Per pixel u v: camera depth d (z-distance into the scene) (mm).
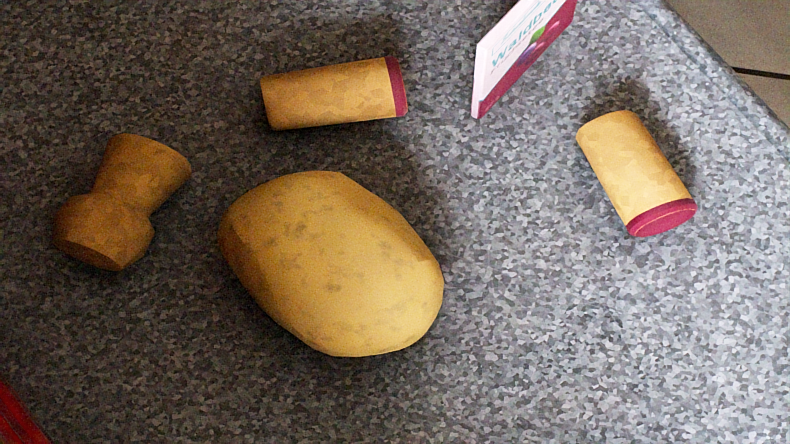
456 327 633
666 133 658
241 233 605
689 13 1622
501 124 660
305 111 641
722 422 621
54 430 621
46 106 663
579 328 633
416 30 673
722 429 620
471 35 672
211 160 655
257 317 635
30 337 632
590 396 624
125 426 621
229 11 676
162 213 648
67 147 657
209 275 640
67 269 641
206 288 638
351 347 596
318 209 603
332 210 603
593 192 650
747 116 660
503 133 658
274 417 622
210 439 620
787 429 620
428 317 601
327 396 625
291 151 656
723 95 663
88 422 622
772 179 652
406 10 676
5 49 671
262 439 619
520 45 631
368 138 658
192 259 642
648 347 630
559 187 651
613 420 621
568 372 627
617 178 630
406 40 672
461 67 668
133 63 669
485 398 624
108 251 616
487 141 657
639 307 635
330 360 629
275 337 632
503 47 612
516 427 620
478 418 622
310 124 647
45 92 665
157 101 663
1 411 543
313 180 609
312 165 654
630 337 631
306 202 604
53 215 648
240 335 632
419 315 596
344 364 629
